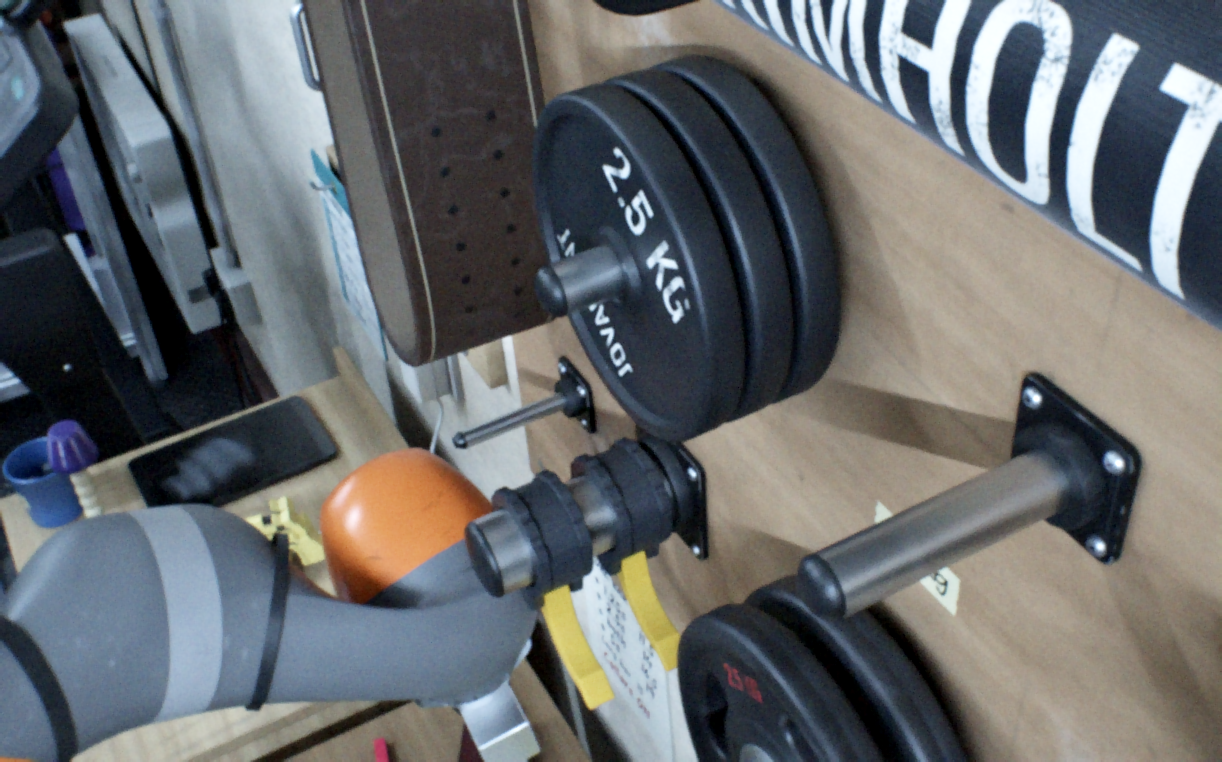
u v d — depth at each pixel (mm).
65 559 838
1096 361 480
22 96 1488
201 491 1507
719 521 844
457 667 944
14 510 1514
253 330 2743
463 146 776
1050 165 312
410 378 1369
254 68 1769
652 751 1226
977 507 482
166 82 2599
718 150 565
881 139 548
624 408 673
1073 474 490
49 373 1569
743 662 677
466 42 751
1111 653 532
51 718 792
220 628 856
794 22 386
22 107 1476
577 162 626
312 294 1977
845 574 462
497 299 851
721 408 593
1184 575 478
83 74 3014
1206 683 488
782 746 670
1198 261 282
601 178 608
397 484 973
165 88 2643
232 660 866
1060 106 302
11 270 1483
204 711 893
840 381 647
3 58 1565
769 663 646
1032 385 508
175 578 846
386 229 937
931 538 474
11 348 1530
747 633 666
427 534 959
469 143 777
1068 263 475
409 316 947
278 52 1603
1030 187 326
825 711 626
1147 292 446
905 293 572
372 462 994
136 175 2609
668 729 1153
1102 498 493
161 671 836
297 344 2279
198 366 3141
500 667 983
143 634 826
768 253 564
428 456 1000
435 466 992
